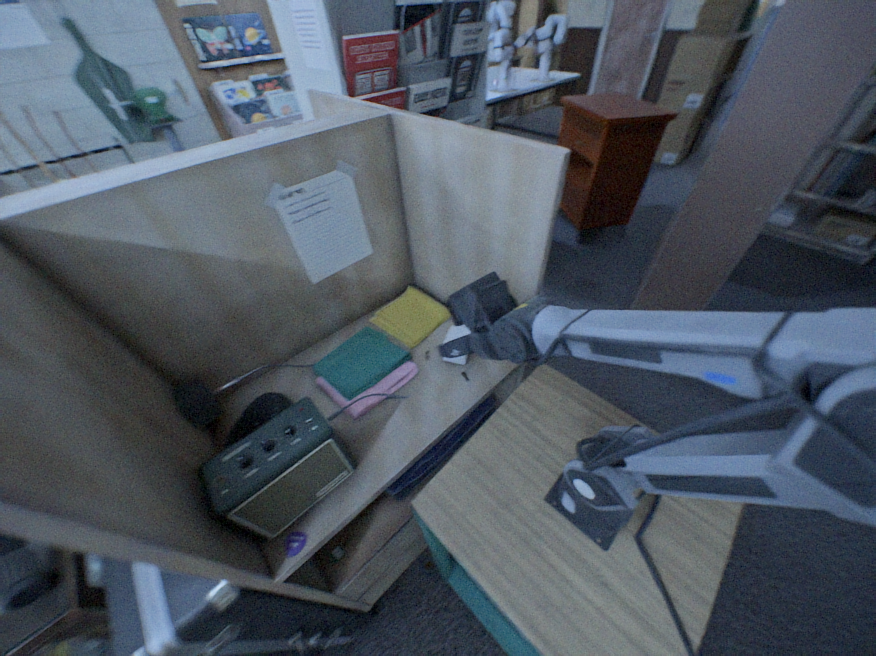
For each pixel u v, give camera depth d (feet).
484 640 3.422
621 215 8.436
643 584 1.340
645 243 8.593
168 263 1.558
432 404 2.044
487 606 3.249
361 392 2.052
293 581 1.641
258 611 1.608
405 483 2.329
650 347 0.733
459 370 2.220
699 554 1.402
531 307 1.214
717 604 3.534
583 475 1.198
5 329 0.886
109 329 1.527
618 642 1.222
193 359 1.876
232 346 2.002
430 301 2.631
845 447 0.510
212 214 1.580
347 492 1.696
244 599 1.457
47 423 0.813
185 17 8.572
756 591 3.592
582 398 1.970
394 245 2.489
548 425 1.857
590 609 1.293
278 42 10.160
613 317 0.935
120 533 0.804
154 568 1.433
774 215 8.446
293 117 9.796
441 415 1.988
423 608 3.629
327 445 1.445
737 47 10.980
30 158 7.995
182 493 1.207
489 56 14.193
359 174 1.999
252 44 9.683
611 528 1.390
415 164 2.019
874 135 7.030
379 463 1.797
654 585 1.336
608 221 8.502
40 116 7.776
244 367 2.135
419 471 2.398
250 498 1.270
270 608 1.682
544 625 1.266
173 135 8.891
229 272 1.771
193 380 1.851
